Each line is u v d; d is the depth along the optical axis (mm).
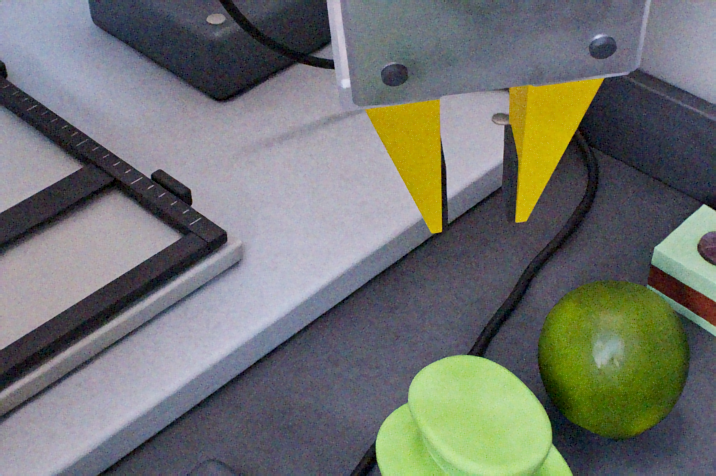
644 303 575
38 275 645
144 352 625
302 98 789
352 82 281
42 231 672
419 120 322
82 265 650
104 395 604
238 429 618
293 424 620
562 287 691
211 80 776
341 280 672
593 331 569
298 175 730
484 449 515
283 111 779
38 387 599
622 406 571
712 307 651
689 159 733
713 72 711
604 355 566
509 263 706
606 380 567
